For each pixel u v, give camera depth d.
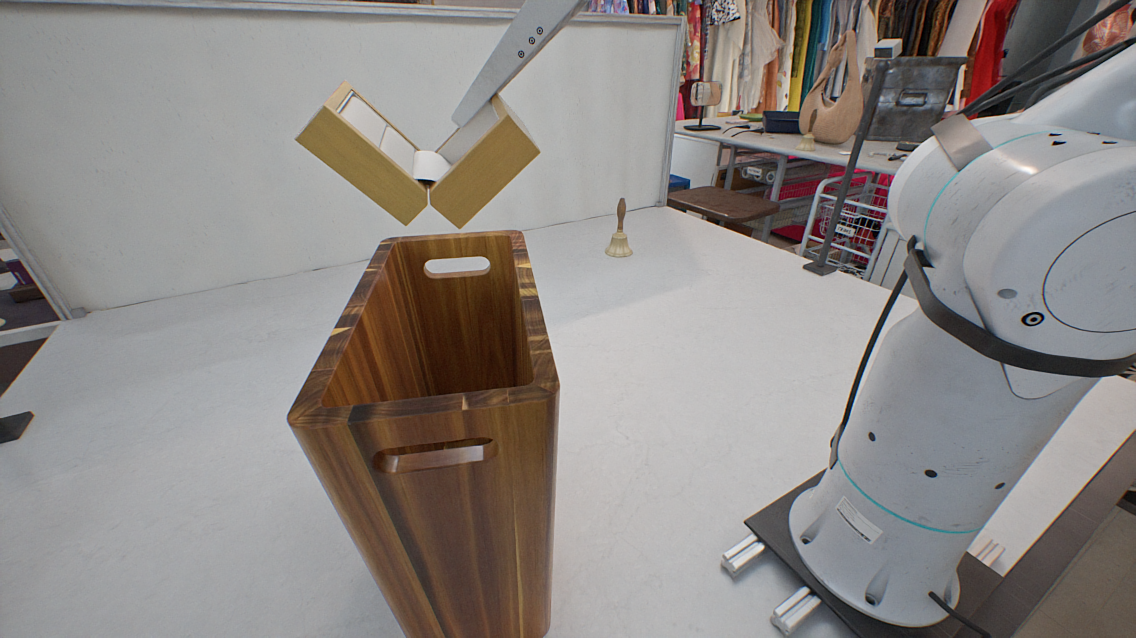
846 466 0.428
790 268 1.201
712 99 2.420
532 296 0.378
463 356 0.578
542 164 1.404
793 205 2.228
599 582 0.486
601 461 0.631
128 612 0.462
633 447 0.654
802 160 2.122
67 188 0.908
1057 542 0.526
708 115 5.123
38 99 0.839
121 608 0.466
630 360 0.841
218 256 1.090
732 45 4.700
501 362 0.592
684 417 0.708
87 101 0.871
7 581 0.490
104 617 0.458
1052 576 0.492
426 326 0.549
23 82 0.821
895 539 0.400
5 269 1.322
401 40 1.077
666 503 0.572
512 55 0.253
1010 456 0.330
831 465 0.456
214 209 1.044
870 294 1.068
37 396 0.760
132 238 0.993
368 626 0.450
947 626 0.423
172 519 0.555
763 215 1.915
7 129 0.835
